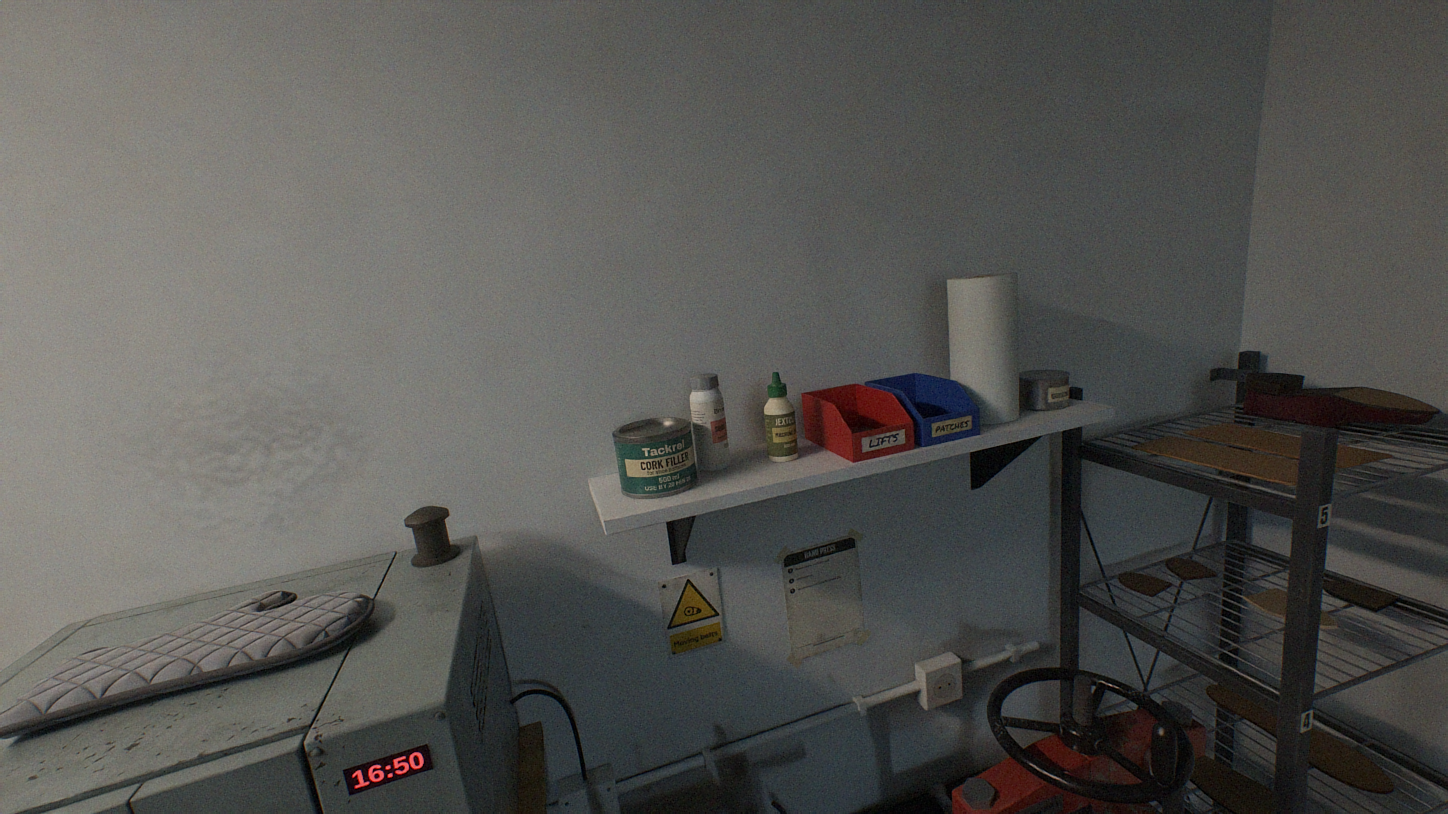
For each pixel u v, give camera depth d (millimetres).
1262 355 1305
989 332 954
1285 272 1244
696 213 930
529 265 870
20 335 719
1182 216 1227
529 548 939
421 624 651
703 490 838
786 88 939
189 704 562
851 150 989
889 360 1077
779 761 1153
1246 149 1247
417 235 821
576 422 928
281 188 767
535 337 889
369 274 811
